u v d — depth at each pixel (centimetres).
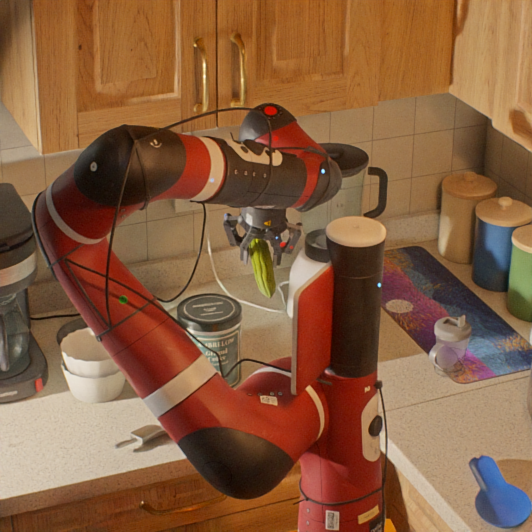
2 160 264.6
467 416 248.4
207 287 293.5
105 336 178.8
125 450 237.8
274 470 180.9
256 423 180.3
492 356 267.5
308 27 243.1
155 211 284.2
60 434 242.0
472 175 299.1
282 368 188.4
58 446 238.5
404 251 309.6
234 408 179.8
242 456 178.5
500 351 269.3
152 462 234.7
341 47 248.6
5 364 243.5
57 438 240.8
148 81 235.5
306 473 199.2
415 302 287.6
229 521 252.3
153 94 237.6
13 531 234.3
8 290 238.9
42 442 239.6
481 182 301.9
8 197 251.5
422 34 256.0
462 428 244.9
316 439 192.3
